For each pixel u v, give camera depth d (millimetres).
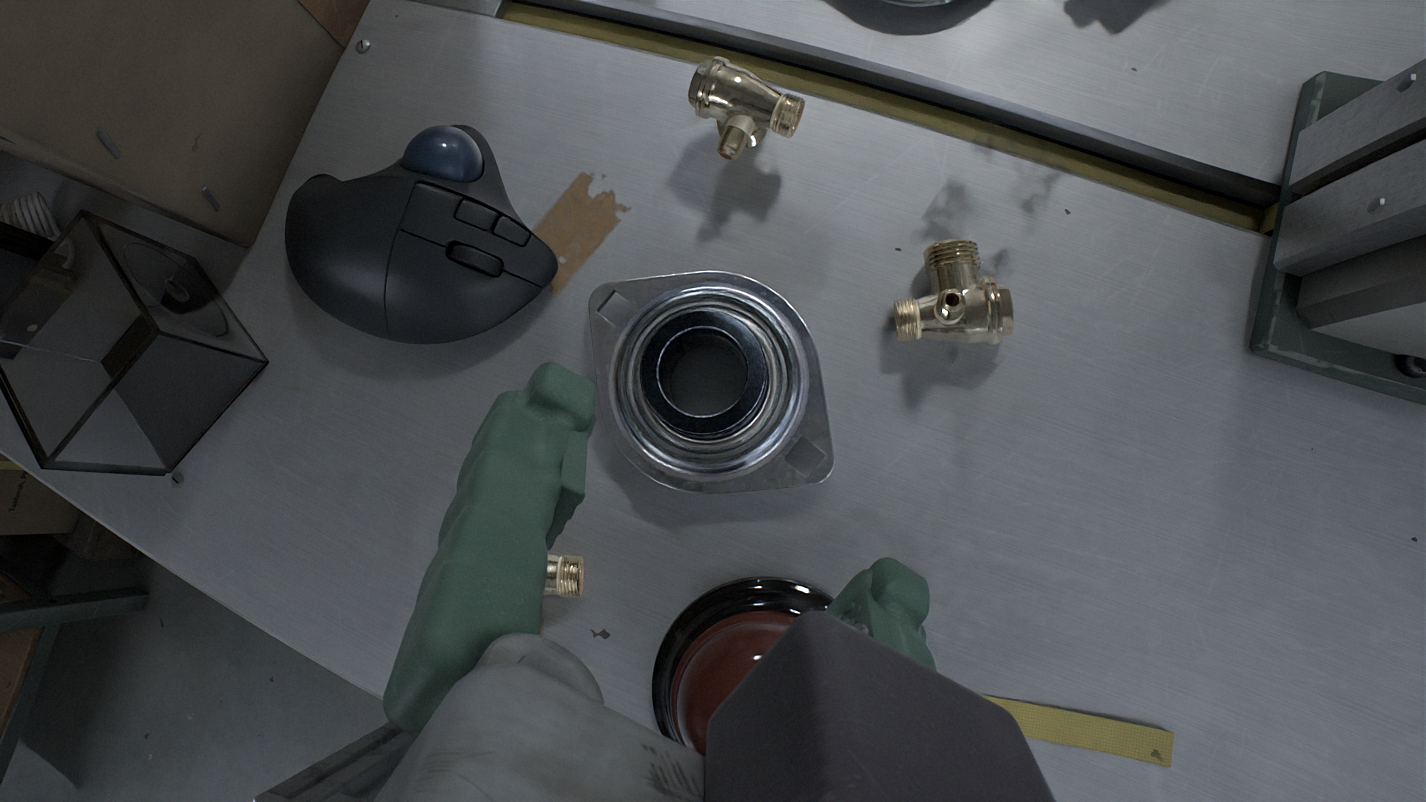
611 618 294
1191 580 248
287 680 1103
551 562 290
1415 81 211
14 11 220
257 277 364
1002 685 256
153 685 1152
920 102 322
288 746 1080
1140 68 291
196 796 1094
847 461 287
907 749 65
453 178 314
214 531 341
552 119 346
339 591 321
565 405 172
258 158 352
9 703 971
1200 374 262
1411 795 223
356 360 342
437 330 316
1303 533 243
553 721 76
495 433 158
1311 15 279
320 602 322
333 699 1081
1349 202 220
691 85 298
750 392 266
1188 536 252
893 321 294
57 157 258
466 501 137
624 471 306
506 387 324
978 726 74
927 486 278
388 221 305
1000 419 277
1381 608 233
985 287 268
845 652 75
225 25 305
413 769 71
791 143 319
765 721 74
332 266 313
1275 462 249
